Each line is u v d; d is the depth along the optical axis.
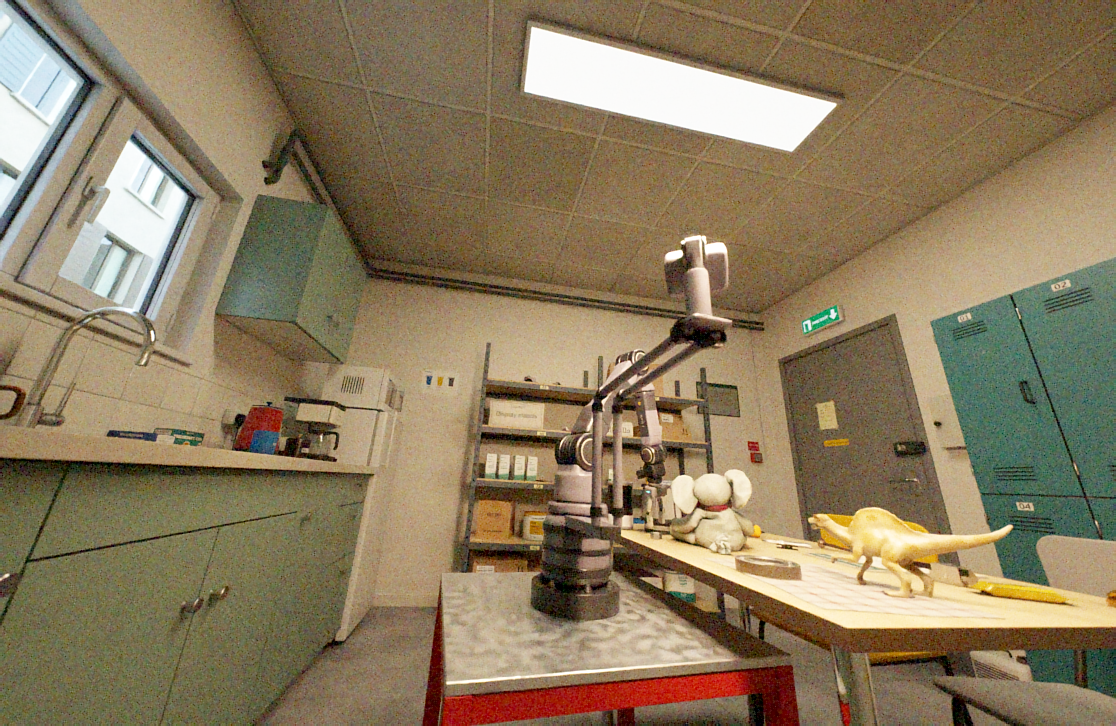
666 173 2.144
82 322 0.945
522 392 2.908
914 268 2.375
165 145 1.316
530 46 1.536
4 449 0.441
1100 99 1.631
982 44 1.462
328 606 1.640
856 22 1.417
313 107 1.875
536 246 2.879
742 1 1.375
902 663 1.050
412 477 2.723
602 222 2.574
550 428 3.017
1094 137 1.694
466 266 3.208
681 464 3.079
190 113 1.333
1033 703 0.814
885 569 0.775
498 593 0.862
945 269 2.208
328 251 1.826
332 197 2.284
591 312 3.403
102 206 1.087
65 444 0.505
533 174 2.206
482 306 3.224
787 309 3.378
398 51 1.604
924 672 1.955
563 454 0.896
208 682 0.903
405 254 3.085
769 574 0.645
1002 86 1.603
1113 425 1.272
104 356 1.121
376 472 2.038
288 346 1.919
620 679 0.536
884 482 2.419
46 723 0.553
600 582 0.781
